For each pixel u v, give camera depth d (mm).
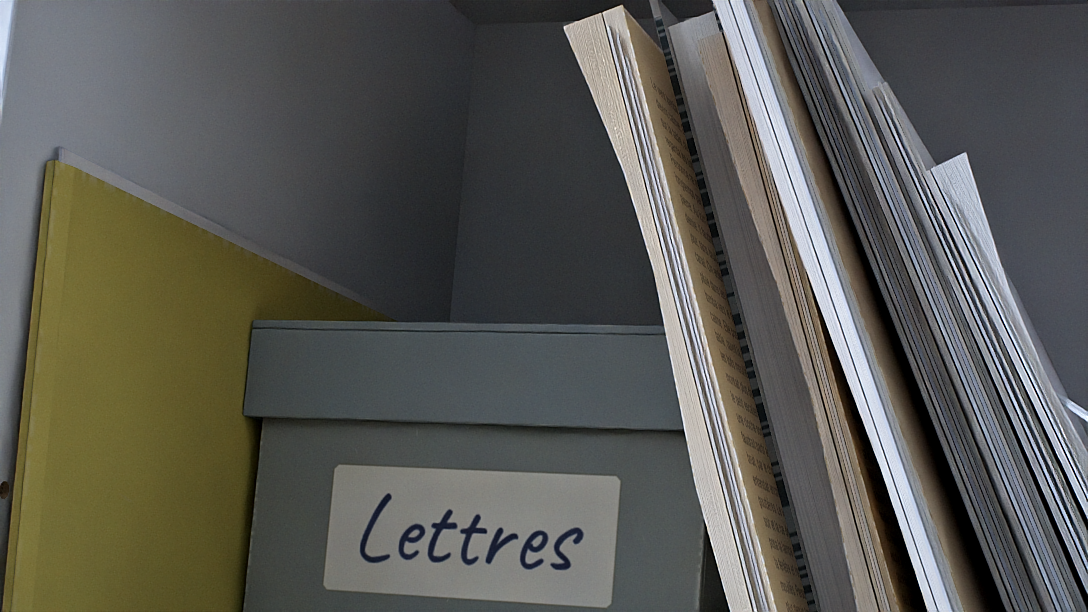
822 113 604
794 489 585
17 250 579
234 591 677
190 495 652
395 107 814
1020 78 807
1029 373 544
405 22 822
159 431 635
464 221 875
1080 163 793
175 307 645
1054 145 797
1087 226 787
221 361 672
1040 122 801
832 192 593
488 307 863
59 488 583
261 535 677
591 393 643
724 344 576
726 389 560
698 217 596
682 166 596
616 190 854
